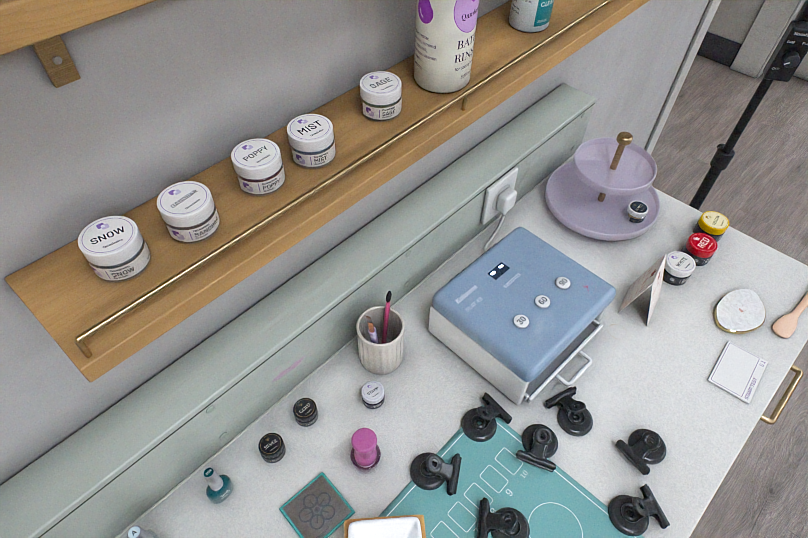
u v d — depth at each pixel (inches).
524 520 28.87
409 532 27.38
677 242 41.61
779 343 36.30
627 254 40.79
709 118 101.30
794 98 105.34
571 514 29.42
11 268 20.17
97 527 26.87
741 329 36.53
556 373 33.56
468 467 30.82
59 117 18.54
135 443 26.35
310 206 22.60
